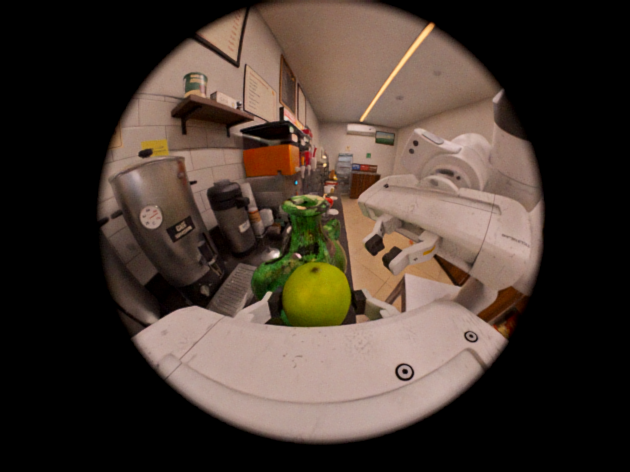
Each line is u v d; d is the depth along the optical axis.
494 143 0.051
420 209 0.093
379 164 3.891
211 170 0.443
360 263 1.525
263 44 0.378
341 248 0.235
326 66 0.952
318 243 0.153
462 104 0.793
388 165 3.853
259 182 0.680
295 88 1.181
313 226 0.145
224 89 0.347
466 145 0.085
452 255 0.067
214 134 0.404
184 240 0.196
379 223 0.123
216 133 0.413
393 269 0.080
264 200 0.740
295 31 0.385
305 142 2.091
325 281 0.082
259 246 0.531
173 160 0.149
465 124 0.917
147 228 0.110
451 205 0.073
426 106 1.381
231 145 0.534
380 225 0.122
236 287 0.305
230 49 0.214
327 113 2.719
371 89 1.395
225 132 0.466
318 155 1.872
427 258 0.078
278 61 0.650
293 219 0.141
